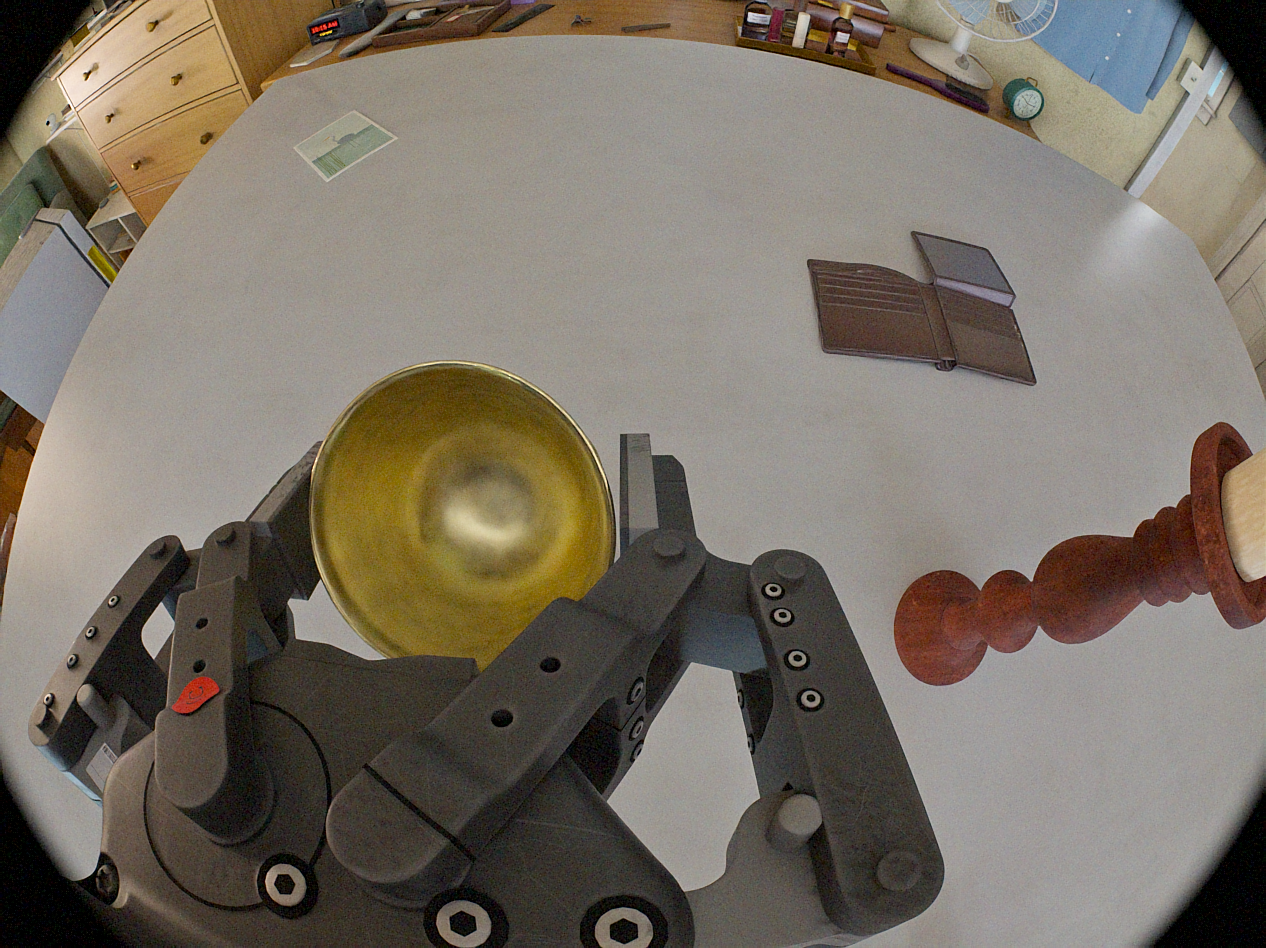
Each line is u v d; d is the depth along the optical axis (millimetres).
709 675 281
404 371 102
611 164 450
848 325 372
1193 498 92
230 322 376
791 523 318
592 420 342
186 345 367
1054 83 841
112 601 60
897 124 523
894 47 782
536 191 432
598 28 716
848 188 452
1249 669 244
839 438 342
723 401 350
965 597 269
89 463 315
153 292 399
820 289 387
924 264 415
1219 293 502
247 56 692
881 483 329
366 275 392
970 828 234
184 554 79
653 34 706
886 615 295
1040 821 228
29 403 627
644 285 388
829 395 355
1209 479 86
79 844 158
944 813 241
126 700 56
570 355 361
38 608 249
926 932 203
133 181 916
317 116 520
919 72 733
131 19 416
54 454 316
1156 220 551
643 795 253
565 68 541
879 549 312
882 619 294
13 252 560
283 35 766
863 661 62
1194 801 198
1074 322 405
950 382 364
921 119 539
